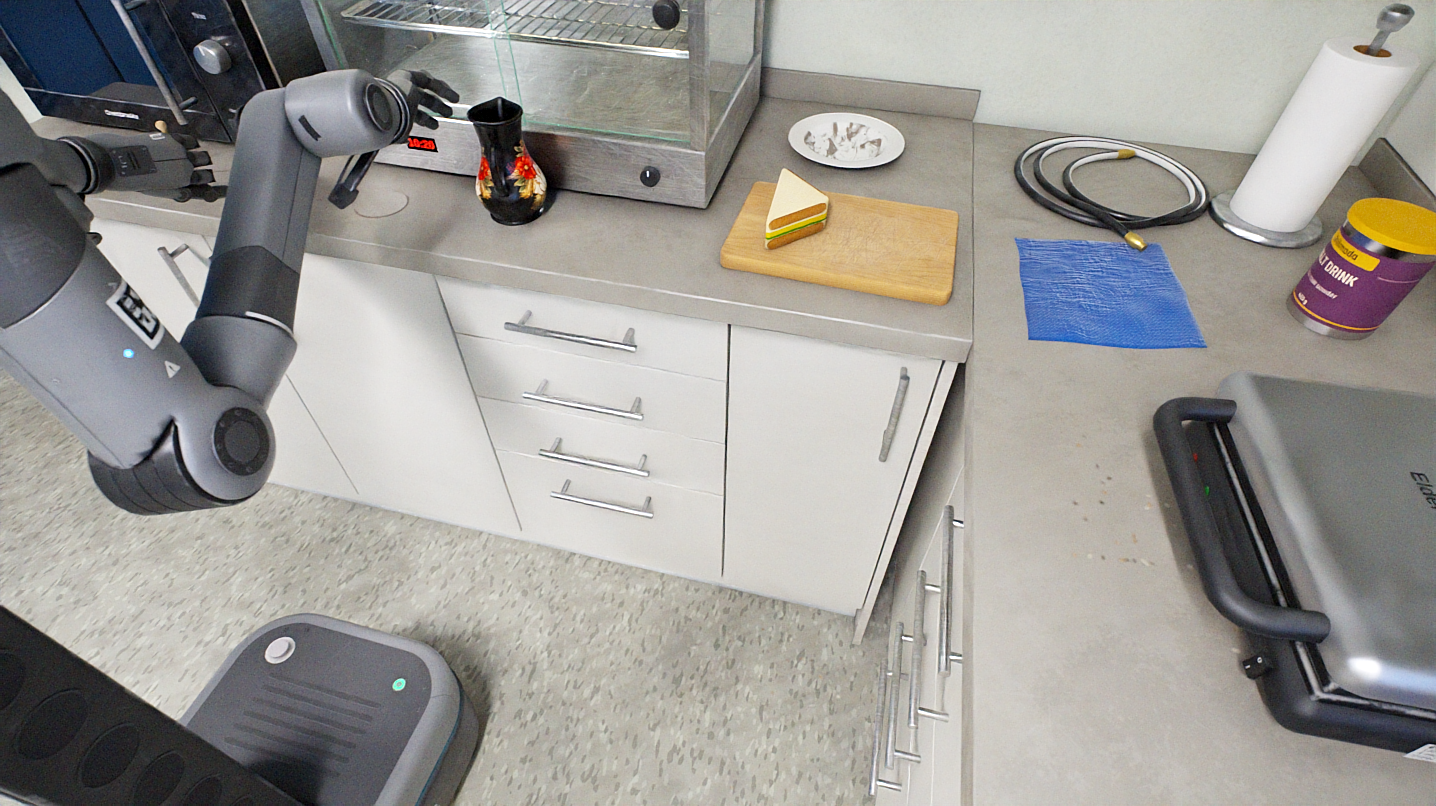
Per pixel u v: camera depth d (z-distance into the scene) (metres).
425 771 1.167
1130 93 1.175
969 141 1.199
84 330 0.435
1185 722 0.543
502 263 0.946
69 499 1.775
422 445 1.389
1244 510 0.608
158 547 1.682
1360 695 0.471
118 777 0.736
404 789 1.115
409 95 0.754
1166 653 0.581
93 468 0.493
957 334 0.854
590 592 1.611
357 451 1.468
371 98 0.662
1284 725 0.520
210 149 1.155
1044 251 0.975
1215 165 1.149
